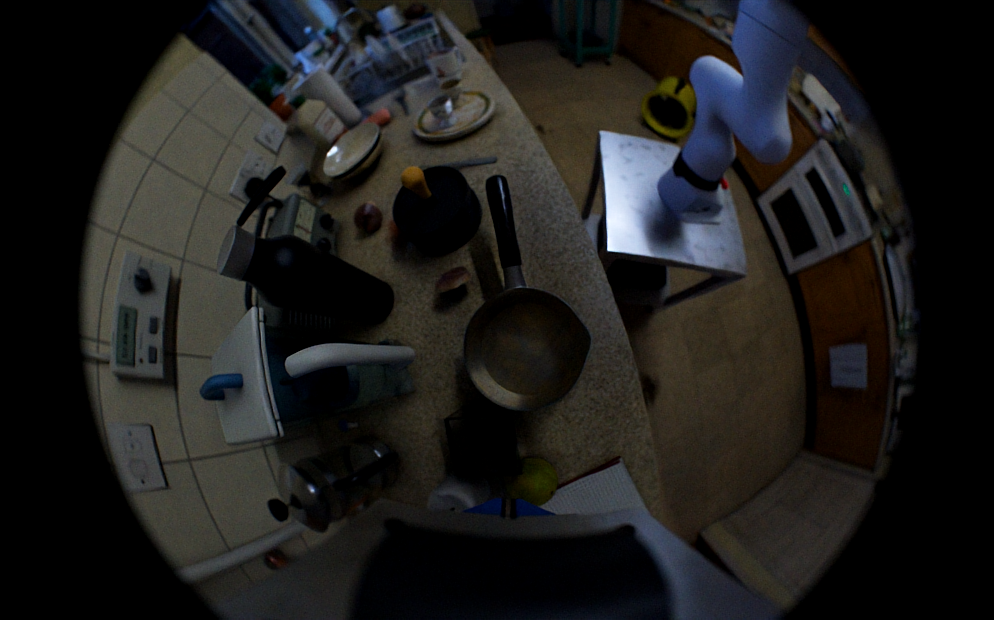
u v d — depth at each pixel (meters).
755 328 0.979
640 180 0.535
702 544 0.682
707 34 0.496
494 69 1.718
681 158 0.390
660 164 0.533
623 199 0.534
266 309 0.257
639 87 1.418
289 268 0.178
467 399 0.331
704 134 0.288
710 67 0.173
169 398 0.088
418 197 0.341
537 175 0.374
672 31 0.744
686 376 1.042
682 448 0.966
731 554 0.421
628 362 0.302
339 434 0.356
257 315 0.127
